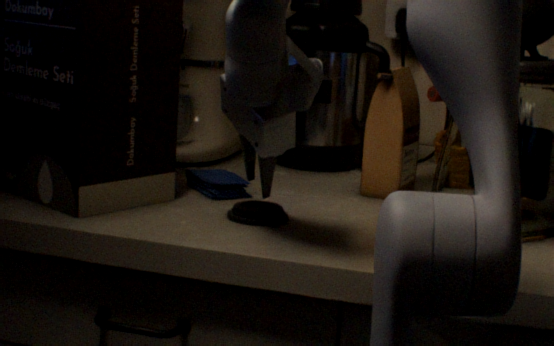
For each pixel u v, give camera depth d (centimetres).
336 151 153.8
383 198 136.6
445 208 64.0
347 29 150.5
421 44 68.9
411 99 137.5
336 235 115.4
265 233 114.1
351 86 153.1
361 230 118.6
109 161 116.8
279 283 104.2
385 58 153.4
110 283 112.1
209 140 153.4
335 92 151.7
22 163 121.4
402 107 133.6
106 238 108.7
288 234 114.4
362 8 170.0
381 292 64.2
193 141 151.9
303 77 105.4
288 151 154.7
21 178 122.0
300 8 151.9
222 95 112.7
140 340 112.4
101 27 112.2
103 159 116.0
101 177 116.2
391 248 62.9
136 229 111.6
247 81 103.3
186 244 106.9
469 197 65.7
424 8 68.1
